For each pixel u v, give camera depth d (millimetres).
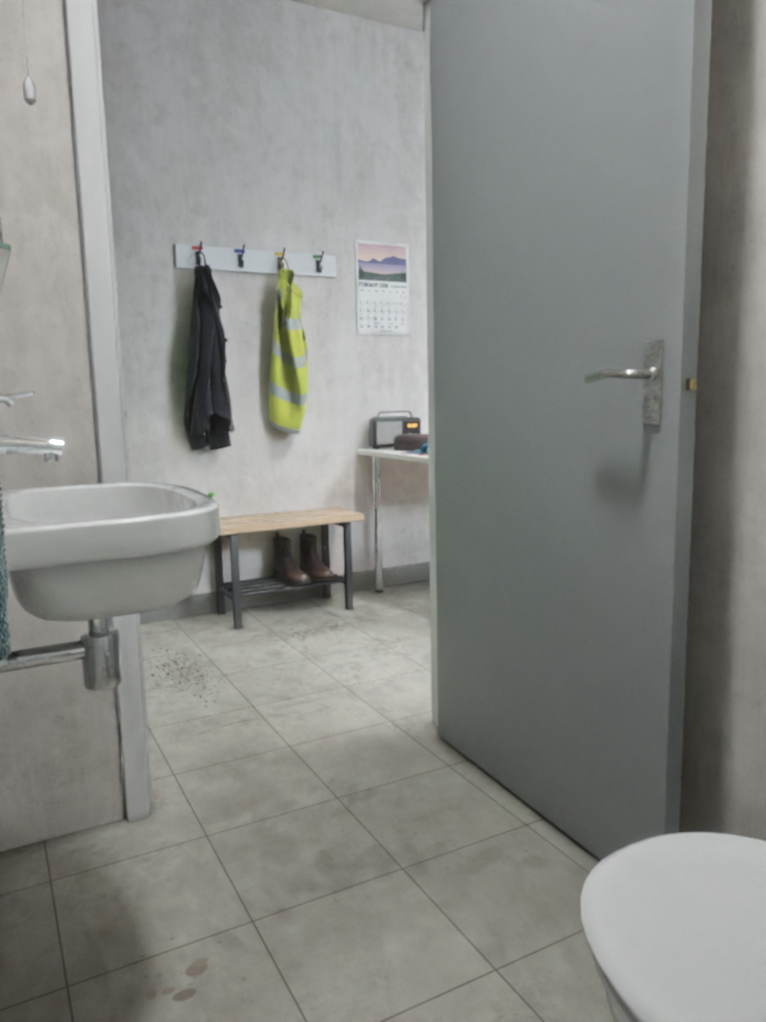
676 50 1263
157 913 1484
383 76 3654
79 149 1585
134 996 1278
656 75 1305
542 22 1555
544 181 1591
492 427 1838
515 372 1736
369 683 2652
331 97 3545
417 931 1420
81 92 1574
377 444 3739
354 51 3571
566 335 1569
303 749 2164
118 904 1513
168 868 1626
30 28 1535
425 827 1761
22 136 1551
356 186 3656
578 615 1609
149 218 3233
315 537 3632
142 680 1840
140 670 1791
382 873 1594
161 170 3232
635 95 1351
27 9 1529
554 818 1744
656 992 681
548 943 1382
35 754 1708
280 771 2039
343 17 3526
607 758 1564
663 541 1378
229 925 1446
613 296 1440
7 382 1592
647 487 1403
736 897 800
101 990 1293
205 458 3470
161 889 1557
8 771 1685
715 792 1562
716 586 1516
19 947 1399
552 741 1727
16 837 1710
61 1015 1242
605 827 1587
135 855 1675
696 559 1553
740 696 1489
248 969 1334
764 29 1327
